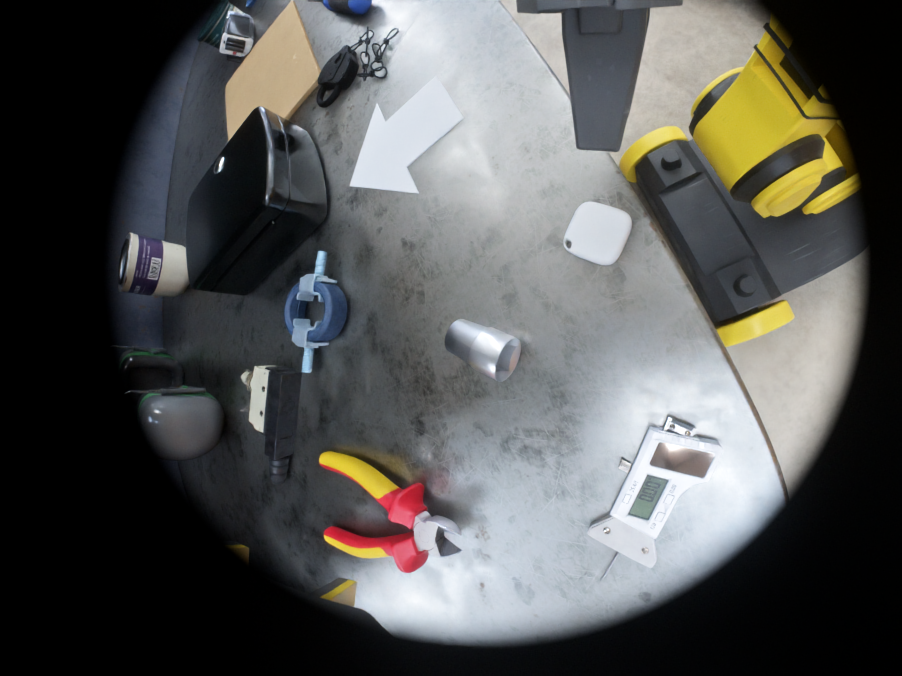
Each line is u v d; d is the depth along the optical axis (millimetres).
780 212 452
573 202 230
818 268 656
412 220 294
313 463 300
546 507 201
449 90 303
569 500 196
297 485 306
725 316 718
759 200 403
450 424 242
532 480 209
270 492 324
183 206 581
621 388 196
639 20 109
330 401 302
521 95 265
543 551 196
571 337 215
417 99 318
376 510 259
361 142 347
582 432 201
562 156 240
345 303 305
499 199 257
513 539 206
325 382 309
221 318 427
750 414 162
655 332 193
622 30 114
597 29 112
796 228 691
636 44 115
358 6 381
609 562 178
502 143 265
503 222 252
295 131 360
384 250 303
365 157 338
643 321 197
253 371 334
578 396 206
